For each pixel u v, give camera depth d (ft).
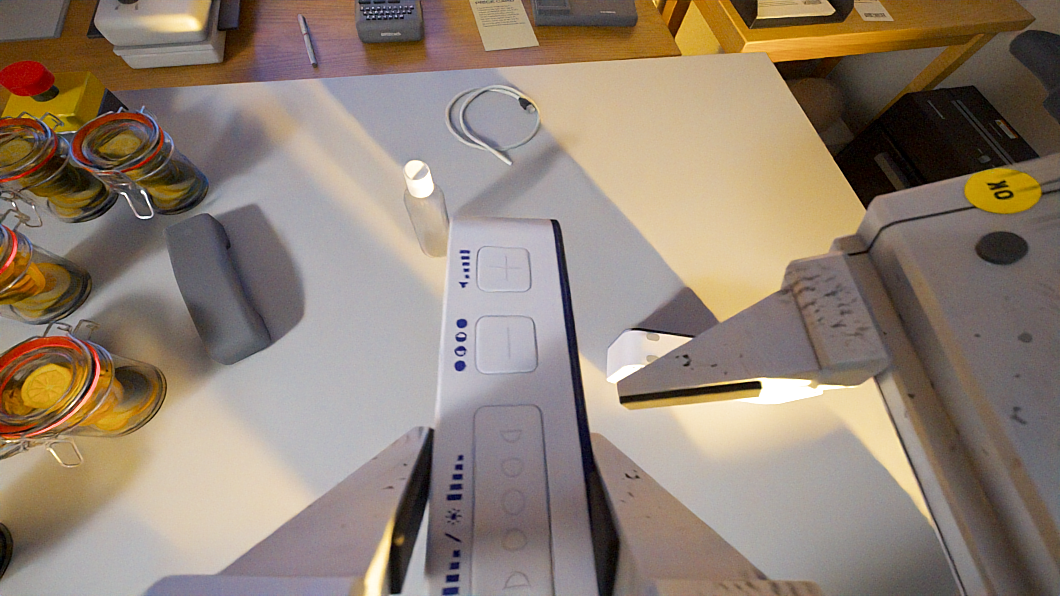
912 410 0.246
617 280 1.503
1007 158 3.519
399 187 1.589
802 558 1.175
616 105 1.889
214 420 1.188
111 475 1.109
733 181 1.758
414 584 1.068
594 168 1.718
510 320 0.331
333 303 1.368
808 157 1.860
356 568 0.177
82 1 2.205
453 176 1.634
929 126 3.644
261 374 1.253
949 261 0.236
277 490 1.129
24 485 1.082
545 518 0.252
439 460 0.264
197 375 1.235
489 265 0.360
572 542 0.247
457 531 0.243
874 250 0.279
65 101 1.402
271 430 1.190
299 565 0.176
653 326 1.438
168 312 1.306
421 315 1.378
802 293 0.281
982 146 3.553
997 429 0.201
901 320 0.264
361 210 1.530
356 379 1.272
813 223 1.700
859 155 4.294
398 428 1.223
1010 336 0.212
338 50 2.225
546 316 0.338
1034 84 3.583
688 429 1.299
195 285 1.223
